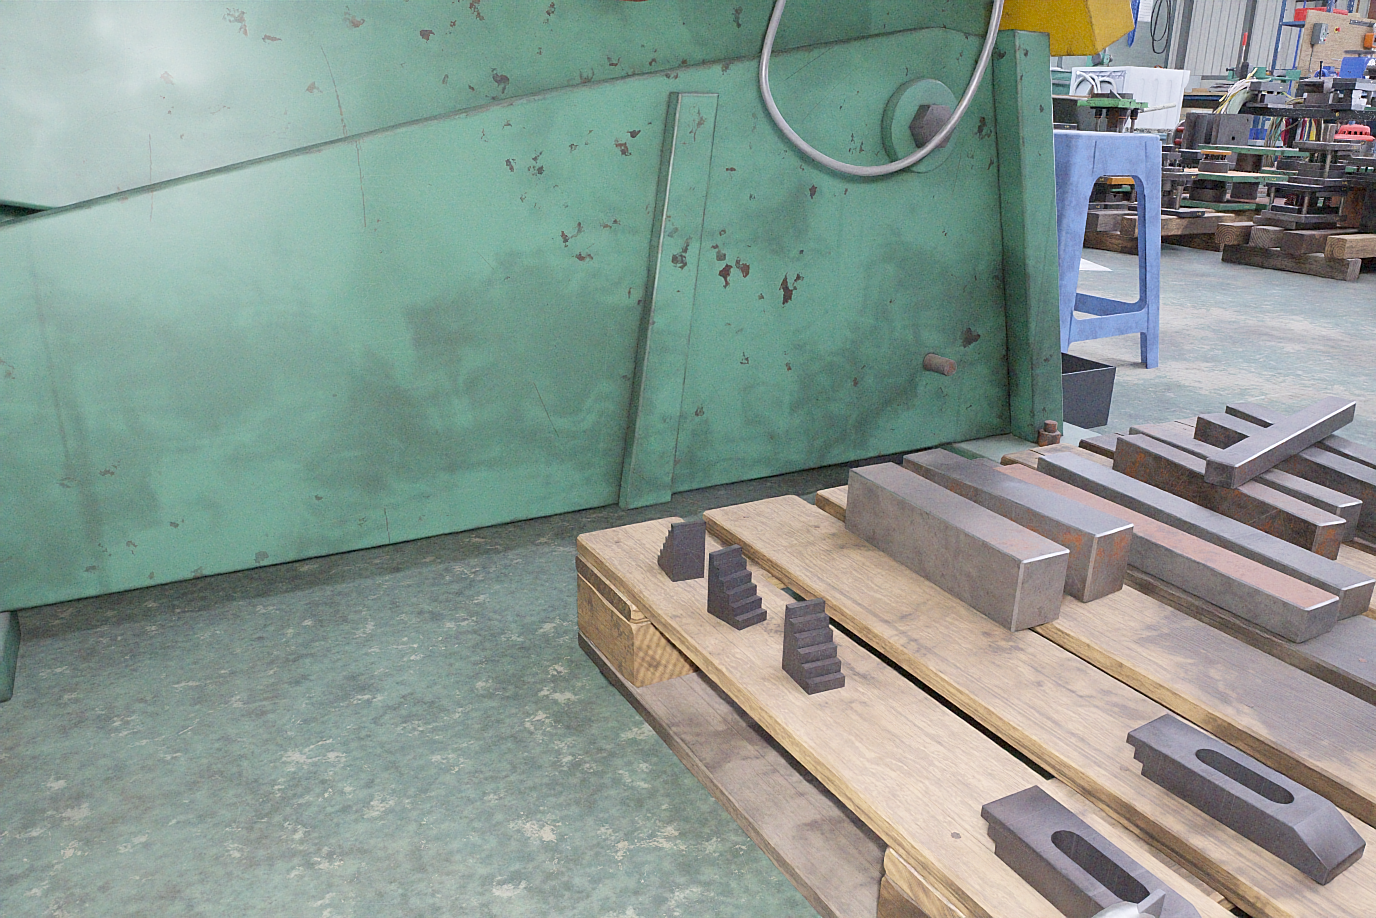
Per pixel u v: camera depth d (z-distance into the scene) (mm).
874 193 1223
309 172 911
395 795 745
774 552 893
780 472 1282
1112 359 2135
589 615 919
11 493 870
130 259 862
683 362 1138
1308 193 3435
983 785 588
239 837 696
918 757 613
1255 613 779
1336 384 1979
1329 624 764
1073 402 1619
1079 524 810
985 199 1311
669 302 1106
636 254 1094
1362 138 7984
